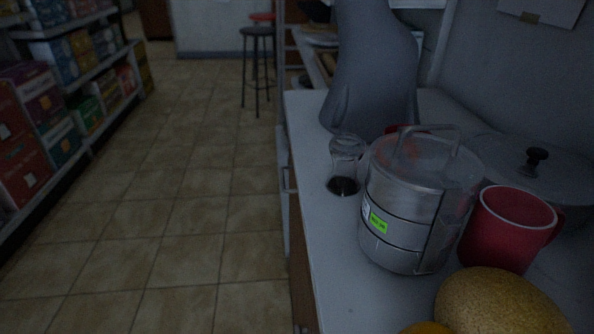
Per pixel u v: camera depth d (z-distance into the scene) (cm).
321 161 62.5
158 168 210.9
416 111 71.5
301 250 73.1
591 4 52.9
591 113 53.4
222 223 169.2
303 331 66.2
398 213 35.3
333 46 159.1
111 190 190.6
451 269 41.4
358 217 49.4
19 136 153.8
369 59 63.0
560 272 41.4
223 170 210.4
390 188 34.7
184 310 127.5
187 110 289.2
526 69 66.1
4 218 143.6
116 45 264.0
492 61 75.9
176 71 383.9
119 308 127.7
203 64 409.8
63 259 147.4
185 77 365.8
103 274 141.0
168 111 286.7
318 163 61.9
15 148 151.2
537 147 50.8
